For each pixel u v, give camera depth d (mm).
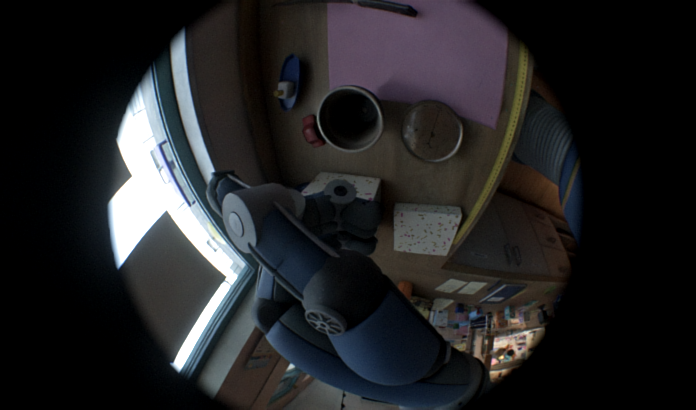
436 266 533
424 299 694
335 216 128
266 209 64
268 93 338
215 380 225
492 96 169
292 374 1083
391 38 180
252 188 69
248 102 307
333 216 121
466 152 266
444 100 224
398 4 112
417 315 59
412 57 194
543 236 533
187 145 286
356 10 152
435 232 393
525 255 486
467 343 3171
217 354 343
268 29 204
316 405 1185
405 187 383
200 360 256
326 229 146
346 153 386
